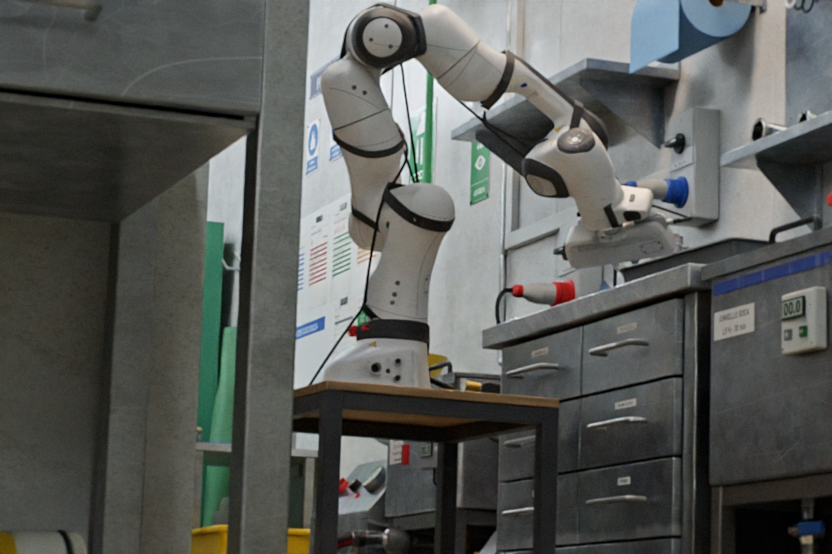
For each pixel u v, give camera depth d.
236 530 1.865
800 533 3.484
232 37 1.897
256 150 1.910
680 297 3.895
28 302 2.380
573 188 4.211
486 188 6.499
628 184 5.174
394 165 4.256
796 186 4.775
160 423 2.410
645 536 3.885
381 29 4.133
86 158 2.047
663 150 5.481
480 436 4.330
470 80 4.212
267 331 1.887
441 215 4.167
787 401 3.493
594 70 5.369
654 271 4.123
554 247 6.028
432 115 6.783
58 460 2.368
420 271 4.207
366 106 4.198
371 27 4.135
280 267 1.899
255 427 1.872
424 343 4.212
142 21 1.872
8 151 2.029
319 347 7.735
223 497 8.262
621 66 5.379
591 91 5.453
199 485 7.386
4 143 1.998
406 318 4.190
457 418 4.033
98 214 2.304
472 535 5.444
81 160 2.056
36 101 1.853
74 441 2.376
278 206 1.905
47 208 2.282
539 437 4.076
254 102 1.895
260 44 1.904
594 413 4.116
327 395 3.923
